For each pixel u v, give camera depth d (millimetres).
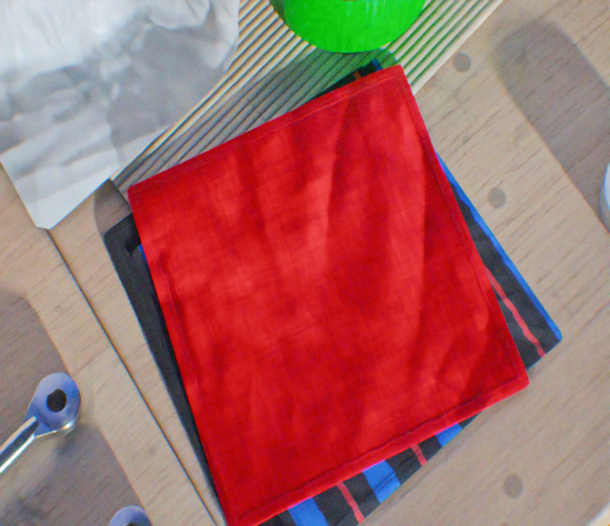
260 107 793
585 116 792
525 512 705
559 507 706
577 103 796
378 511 706
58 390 726
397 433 717
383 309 744
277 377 730
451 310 743
